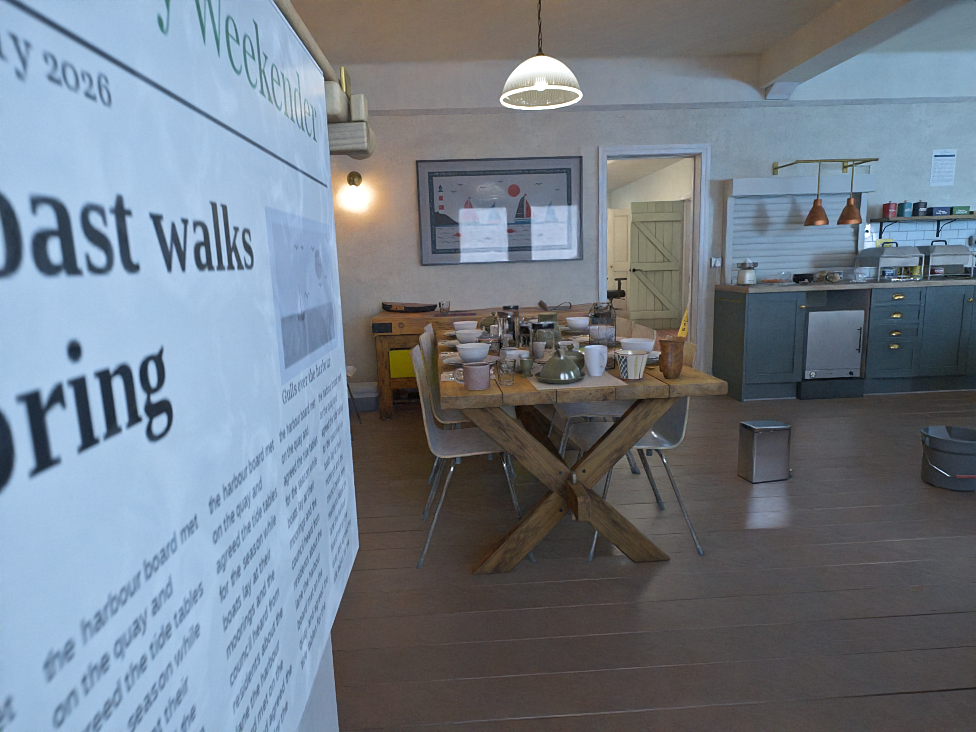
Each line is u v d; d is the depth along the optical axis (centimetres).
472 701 165.8
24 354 9.6
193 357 15.8
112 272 12.2
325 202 33.0
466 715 160.7
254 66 21.8
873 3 362.1
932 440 300.0
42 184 10.2
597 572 231.4
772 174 511.9
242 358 19.3
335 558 31.7
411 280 512.1
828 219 516.9
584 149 500.8
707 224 514.3
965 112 511.1
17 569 9.3
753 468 312.8
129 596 12.3
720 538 255.5
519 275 515.9
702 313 527.7
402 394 496.3
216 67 18.2
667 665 177.7
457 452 239.9
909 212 505.4
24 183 9.8
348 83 39.3
